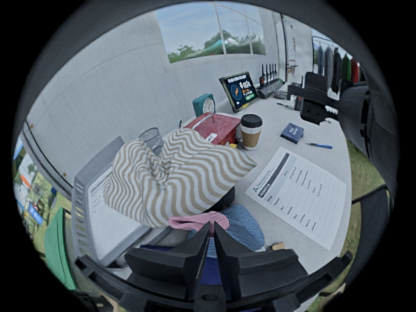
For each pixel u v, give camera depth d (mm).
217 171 191
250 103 629
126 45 279
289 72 978
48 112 139
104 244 145
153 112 532
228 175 183
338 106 58
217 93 795
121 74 339
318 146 309
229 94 507
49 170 186
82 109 275
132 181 226
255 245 123
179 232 227
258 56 985
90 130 334
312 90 80
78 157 316
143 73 406
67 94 193
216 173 189
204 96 489
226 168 193
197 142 302
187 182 179
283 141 364
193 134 312
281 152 332
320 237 133
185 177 186
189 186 175
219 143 301
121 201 223
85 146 333
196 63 567
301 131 359
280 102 596
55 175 218
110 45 230
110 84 325
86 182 293
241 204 251
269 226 198
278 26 949
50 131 171
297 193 229
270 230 192
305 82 86
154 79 456
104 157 335
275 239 175
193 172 196
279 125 433
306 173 257
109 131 405
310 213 183
